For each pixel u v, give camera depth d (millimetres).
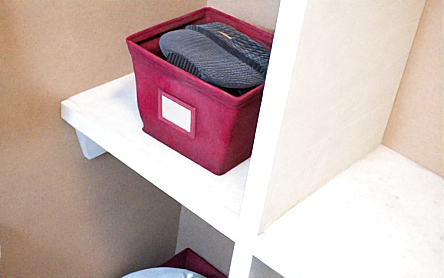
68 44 1267
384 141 1333
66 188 1453
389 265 1064
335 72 1037
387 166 1283
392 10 1088
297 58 907
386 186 1231
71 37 1265
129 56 1409
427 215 1178
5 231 1373
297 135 1039
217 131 1133
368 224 1138
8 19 1141
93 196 1536
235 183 1182
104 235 1638
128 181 1610
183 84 1132
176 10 1453
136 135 1260
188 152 1209
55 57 1258
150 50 1215
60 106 1327
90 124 1277
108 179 1548
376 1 1030
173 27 1254
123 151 1236
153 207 1743
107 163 1519
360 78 1118
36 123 1300
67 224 1512
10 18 1143
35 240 1456
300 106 1001
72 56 1289
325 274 1030
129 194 1637
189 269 1880
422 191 1233
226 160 1168
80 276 1642
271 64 931
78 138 1404
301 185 1140
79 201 1507
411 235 1129
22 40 1183
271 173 1010
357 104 1159
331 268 1042
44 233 1467
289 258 1048
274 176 1023
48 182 1402
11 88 1214
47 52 1238
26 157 1321
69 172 1437
